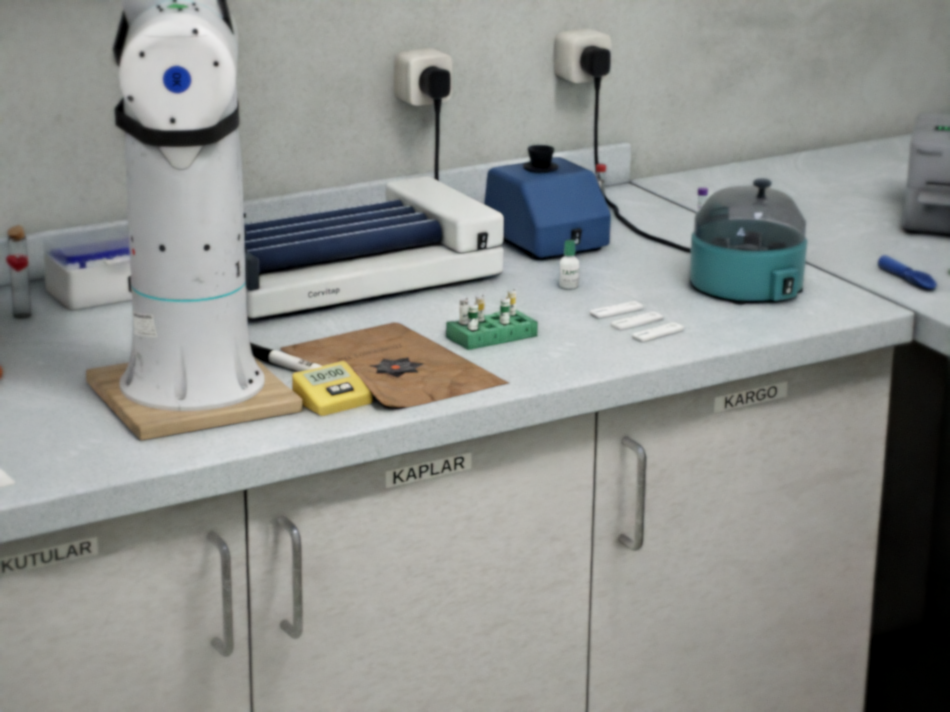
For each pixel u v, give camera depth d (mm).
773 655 2858
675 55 3260
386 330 2667
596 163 3163
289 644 2462
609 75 3211
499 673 2631
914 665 3747
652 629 2735
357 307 2746
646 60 3236
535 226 2896
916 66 3506
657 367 2566
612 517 2643
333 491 2425
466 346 2612
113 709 2371
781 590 2827
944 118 3115
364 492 2447
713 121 3335
